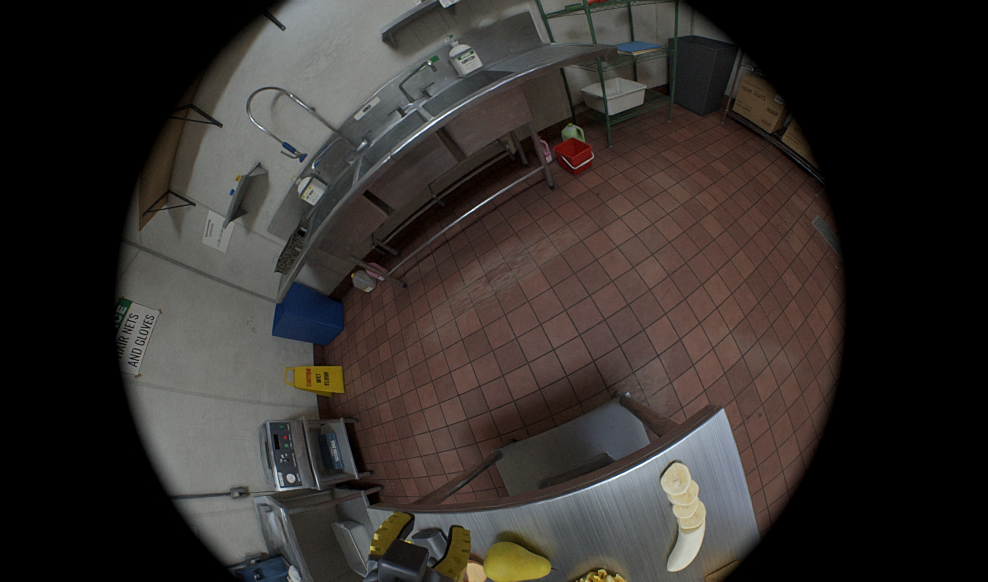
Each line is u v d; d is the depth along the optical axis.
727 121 0.732
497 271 1.417
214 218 0.797
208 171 0.547
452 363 1.366
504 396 1.157
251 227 1.093
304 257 0.992
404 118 0.994
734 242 0.707
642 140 1.161
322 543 0.815
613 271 1.077
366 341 1.831
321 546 0.786
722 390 0.603
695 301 0.803
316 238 0.944
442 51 0.725
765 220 0.570
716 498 0.096
